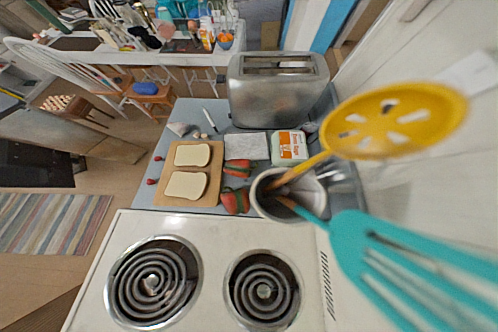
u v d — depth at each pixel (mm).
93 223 1113
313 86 239
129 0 2430
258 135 392
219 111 447
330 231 124
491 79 119
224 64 932
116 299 246
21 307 905
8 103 595
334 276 223
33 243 1057
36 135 694
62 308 646
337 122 127
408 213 176
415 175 172
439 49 160
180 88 1806
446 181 144
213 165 341
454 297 55
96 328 239
